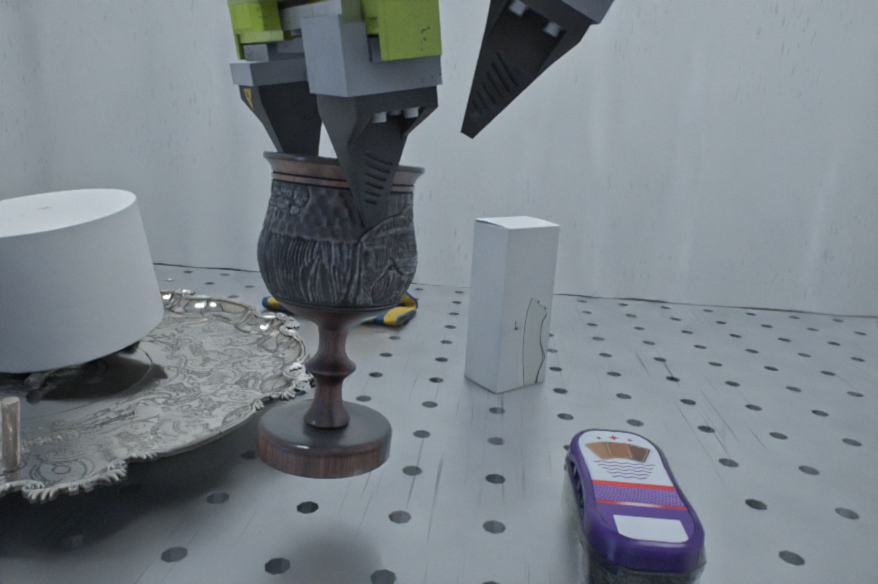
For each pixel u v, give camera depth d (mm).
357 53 232
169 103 848
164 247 903
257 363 510
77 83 851
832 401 552
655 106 795
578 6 220
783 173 801
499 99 260
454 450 436
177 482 381
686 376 591
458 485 394
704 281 834
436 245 858
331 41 234
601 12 220
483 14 787
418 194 847
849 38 754
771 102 780
